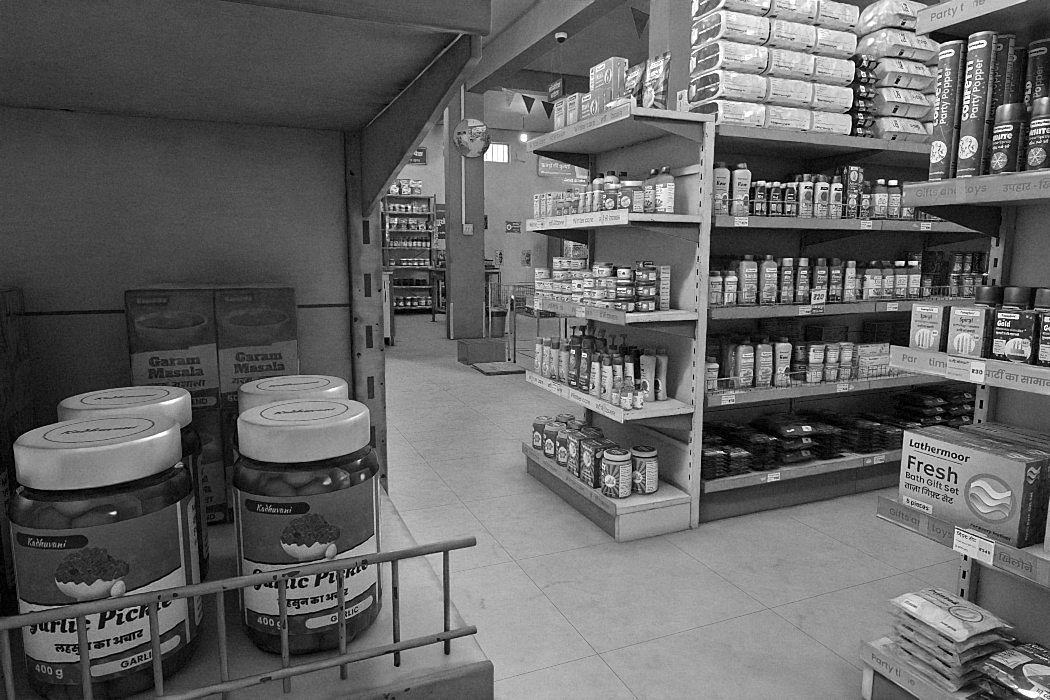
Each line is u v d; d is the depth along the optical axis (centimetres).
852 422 305.4
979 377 133.3
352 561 32.3
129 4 29.7
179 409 40.0
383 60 38.3
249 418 35.1
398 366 634.3
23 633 31.1
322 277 63.1
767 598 210.2
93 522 29.9
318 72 40.9
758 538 254.4
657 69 248.2
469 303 830.8
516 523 267.8
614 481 255.5
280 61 38.6
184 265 58.4
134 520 30.8
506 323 1020.5
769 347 271.9
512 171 1234.8
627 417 243.6
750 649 183.2
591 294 264.0
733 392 265.7
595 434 284.1
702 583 219.6
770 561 235.5
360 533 35.8
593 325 331.8
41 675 30.8
